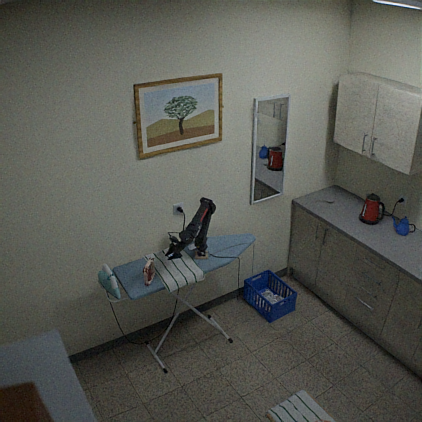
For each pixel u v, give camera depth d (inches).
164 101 101.03
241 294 151.66
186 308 138.62
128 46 90.11
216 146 116.50
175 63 98.53
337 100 135.83
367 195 128.36
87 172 98.42
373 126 116.05
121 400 109.86
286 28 111.52
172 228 120.52
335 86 132.43
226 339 132.01
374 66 122.01
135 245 115.81
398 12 106.43
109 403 108.66
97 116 93.68
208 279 138.29
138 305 126.13
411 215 125.70
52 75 83.50
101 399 109.75
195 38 98.28
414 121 102.39
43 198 94.71
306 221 141.58
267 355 125.40
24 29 75.37
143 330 132.04
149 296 127.02
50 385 34.52
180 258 114.07
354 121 121.84
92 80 89.15
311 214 135.92
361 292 125.73
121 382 115.79
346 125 125.25
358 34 123.13
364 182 140.69
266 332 134.43
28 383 24.89
